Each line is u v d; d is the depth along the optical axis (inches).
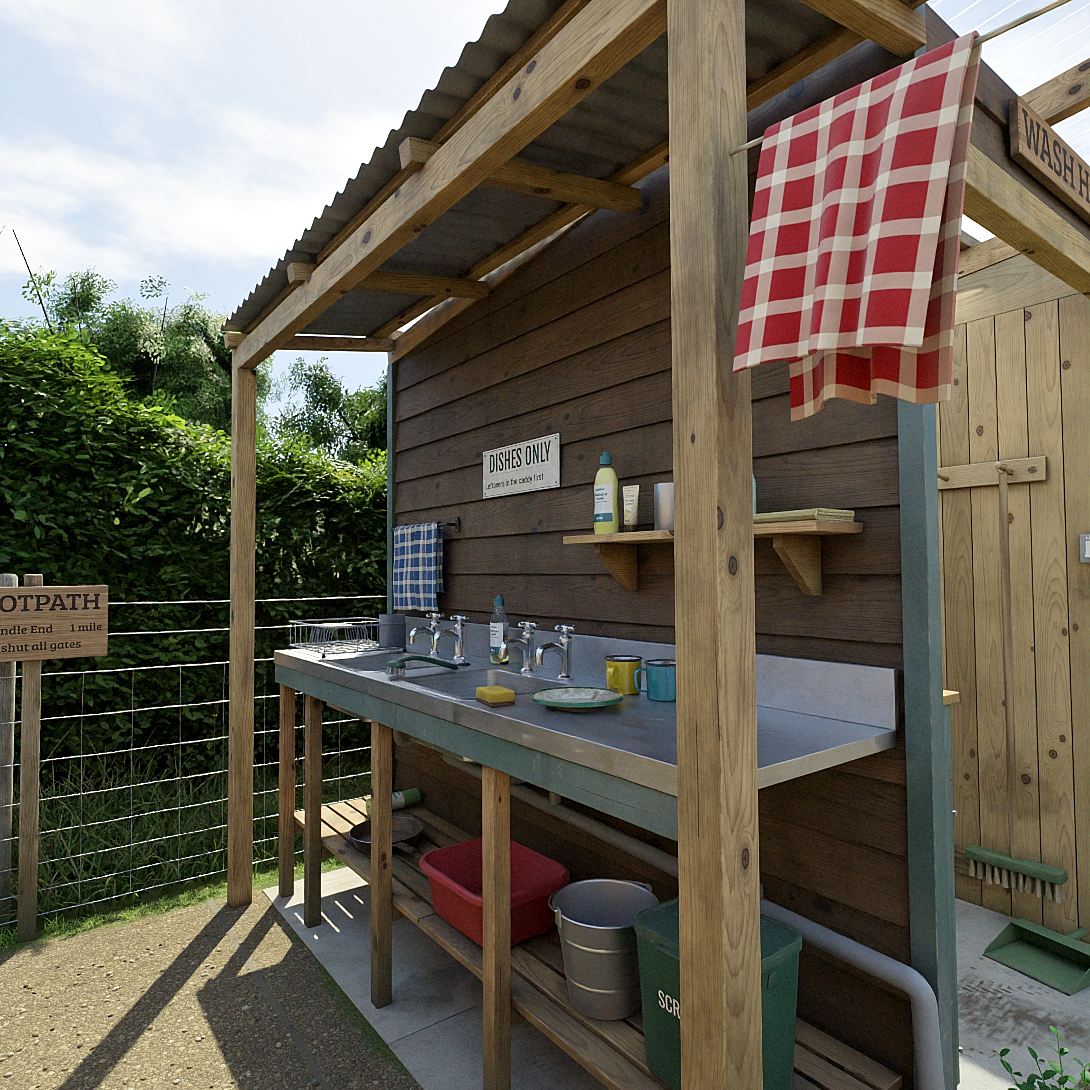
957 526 101.44
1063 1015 74.34
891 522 52.34
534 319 87.93
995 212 60.75
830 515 51.43
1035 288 94.61
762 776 41.38
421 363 112.19
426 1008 76.20
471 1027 72.99
